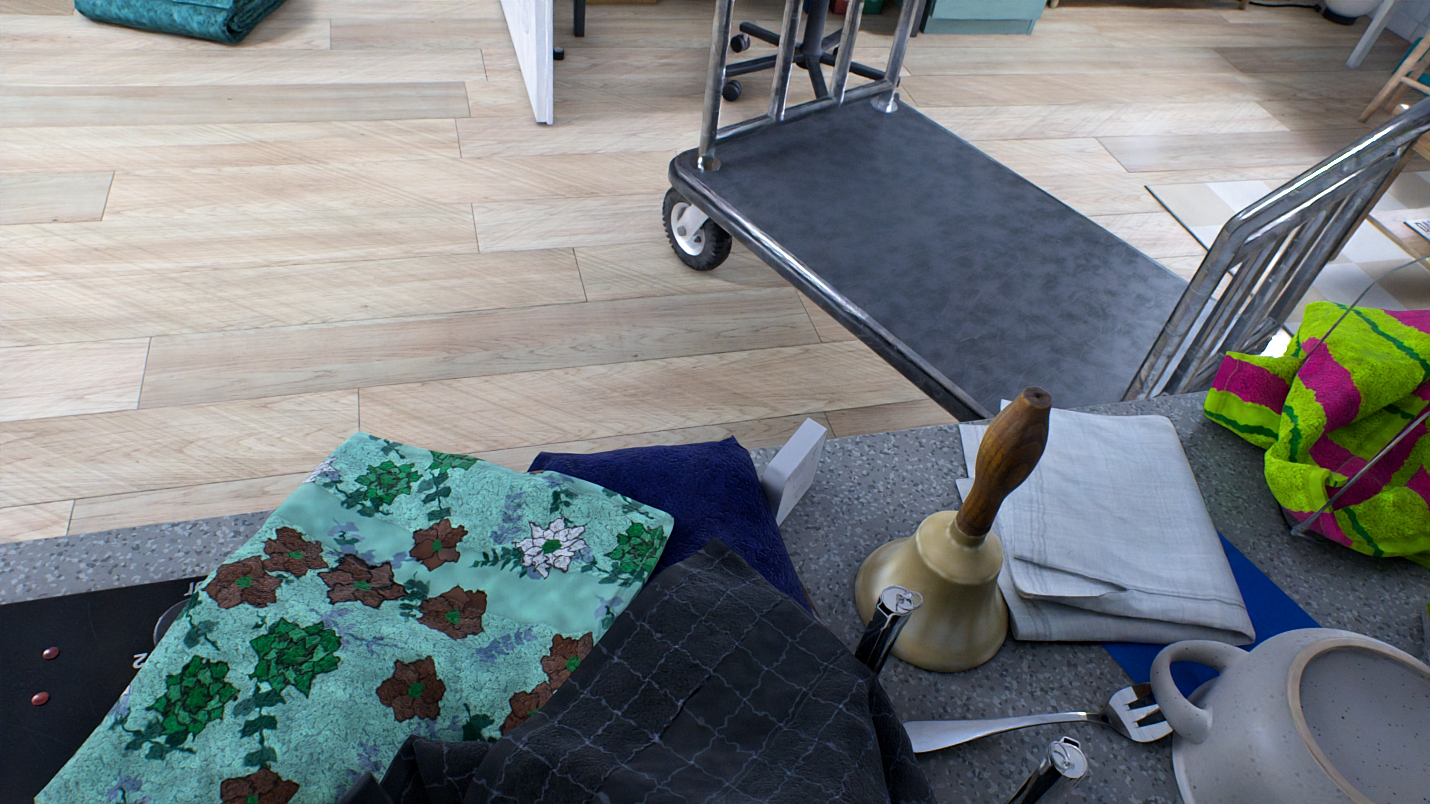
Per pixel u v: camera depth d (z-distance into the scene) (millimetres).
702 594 427
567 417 1785
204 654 389
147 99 2342
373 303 1934
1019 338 1655
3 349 1723
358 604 424
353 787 151
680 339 1978
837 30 2922
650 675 402
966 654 478
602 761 371
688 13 3085
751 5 3192
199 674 385
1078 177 2667
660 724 390
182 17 2503
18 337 1747
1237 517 580
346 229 2089
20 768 386
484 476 481
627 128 2535
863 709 396
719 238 2016
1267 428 609
